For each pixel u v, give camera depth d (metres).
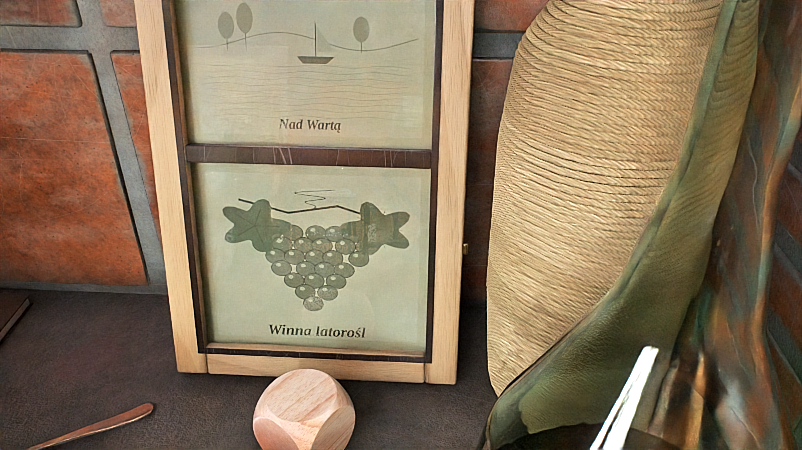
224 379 0.490
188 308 0.469
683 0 0.302
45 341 0.526
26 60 0.463
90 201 0.527
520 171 0.357
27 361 0.506
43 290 0.584
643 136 0.312
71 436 0.435
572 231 0.347
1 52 0.461
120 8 0.439
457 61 0.400
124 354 0.513
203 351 0.479
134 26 0.445
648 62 0.302
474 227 0.518
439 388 0.483
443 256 0.444
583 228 0.343
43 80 0.471
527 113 0.344
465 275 0.544
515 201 0.370
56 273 0.570
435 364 0.473
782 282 0.376
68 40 0.457
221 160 0.432
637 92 0.303
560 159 0.333
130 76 0.464
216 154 0.430
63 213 0.534
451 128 0.415
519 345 0.415
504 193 0.380
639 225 0.335
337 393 0.411
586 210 0.336
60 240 0.550
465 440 0.442
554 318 0.382
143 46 0.408
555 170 0.336
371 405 0.469
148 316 0.553
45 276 0.572
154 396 0.476
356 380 0.490
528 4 0.421
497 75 0.449
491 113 0.465
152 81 0.416
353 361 0.476
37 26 0.452
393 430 0.449
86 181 0.516
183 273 0.460
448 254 0.444
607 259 0.348
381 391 0.480
